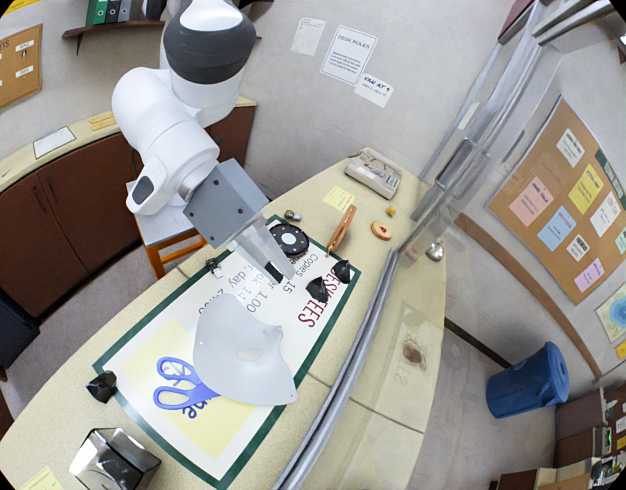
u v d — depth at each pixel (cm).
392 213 72.6
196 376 24.2
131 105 16.3
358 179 83.1
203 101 20.9
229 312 32.1
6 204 27.8
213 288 35.3
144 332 25.6
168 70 19.6
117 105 16.1
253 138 170.0
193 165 20.9
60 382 13.4
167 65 37.0
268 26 107.5
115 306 95.8
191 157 19.8
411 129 112.1
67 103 50.6
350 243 56.0
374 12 78.4
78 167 59.6
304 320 37.2
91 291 92.6
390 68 96.8
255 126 162.5
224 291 35.7
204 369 23.6
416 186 109.7
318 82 121.0
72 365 16.3
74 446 8.6
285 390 24.9
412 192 100.2
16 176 29.3
